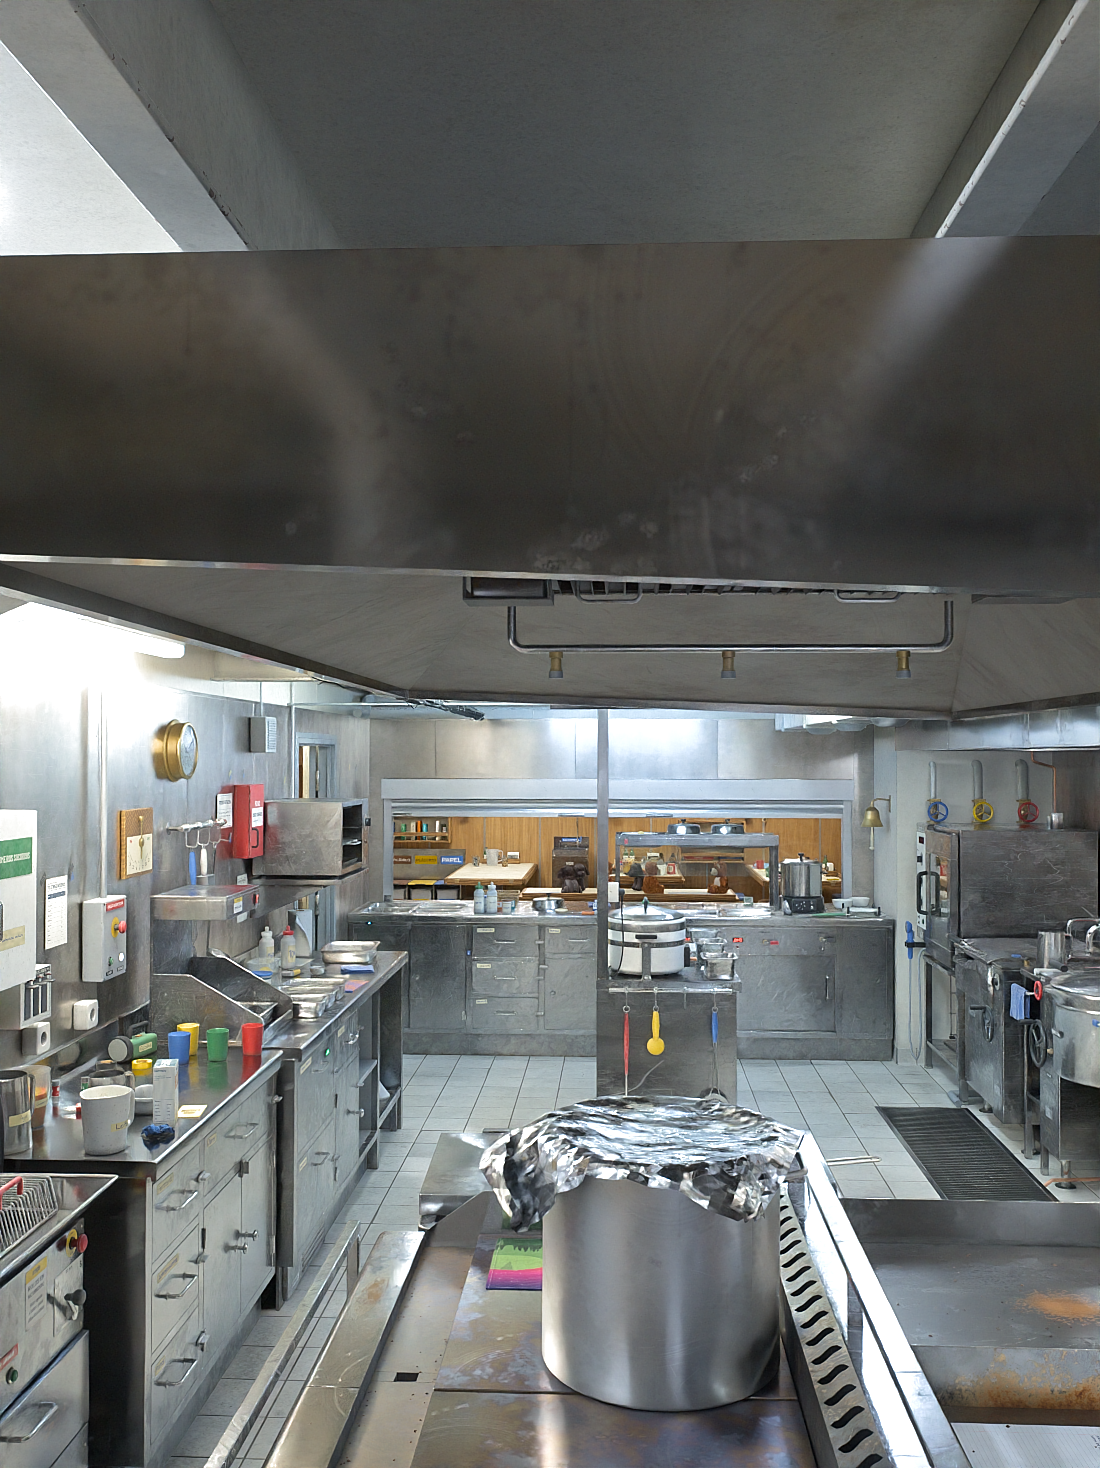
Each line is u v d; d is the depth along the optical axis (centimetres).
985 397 77.9
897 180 123.0
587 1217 199.2
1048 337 77.8
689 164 119.7
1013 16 95.7
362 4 94.4
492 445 79.5
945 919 754.8
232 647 157.8
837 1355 189.8
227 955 532.3
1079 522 77.5
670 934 585.9
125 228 134.5
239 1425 185.9
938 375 78.1
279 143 112.9
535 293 79.5
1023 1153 619.1
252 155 104.6
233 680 546.8
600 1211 197.8
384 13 95.5
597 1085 576.5
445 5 94.5
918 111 109.8
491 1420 192.3
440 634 223.9
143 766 470.2
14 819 340.2
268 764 636.4
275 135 111.6
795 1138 210.6
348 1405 196.7
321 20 96.4
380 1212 537.6
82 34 73.5
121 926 423.2
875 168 120.5
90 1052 418.1
